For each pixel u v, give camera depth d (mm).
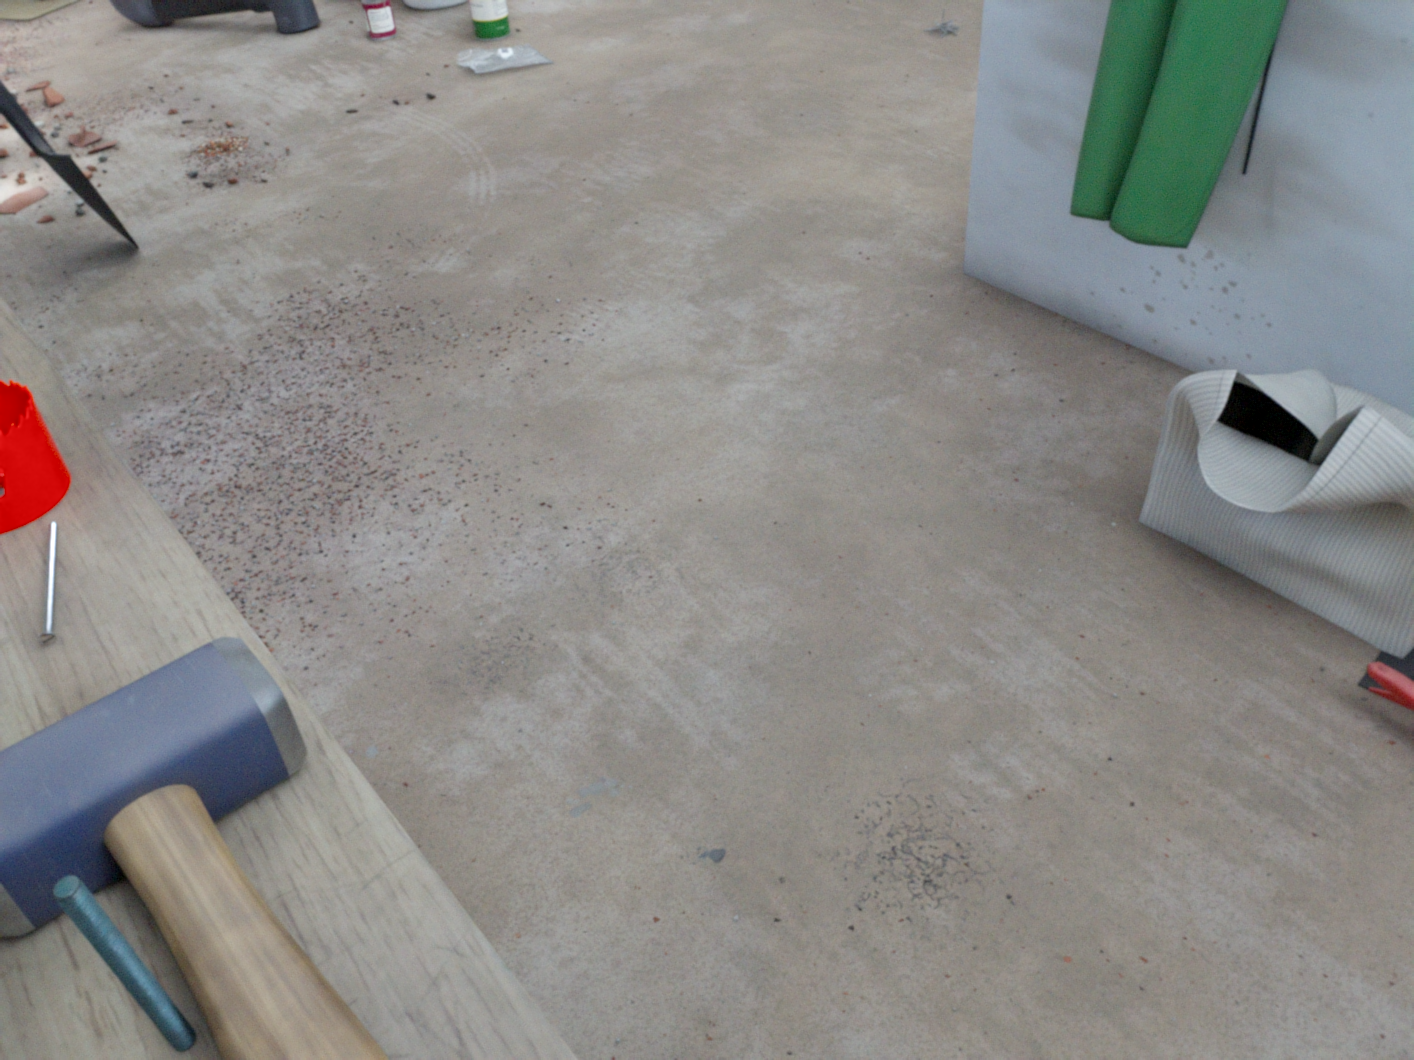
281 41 3624
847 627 1527
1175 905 1193
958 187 2508
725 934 1202
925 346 2034
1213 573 1557
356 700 1487
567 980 1175
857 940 1187
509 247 2435
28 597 461
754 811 1316
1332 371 1731
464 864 1288
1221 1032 1091
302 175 2802
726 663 1492
